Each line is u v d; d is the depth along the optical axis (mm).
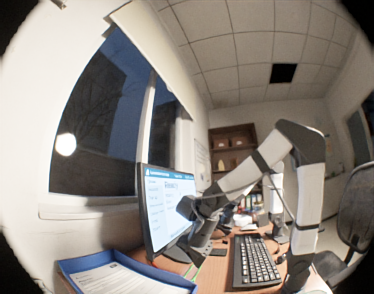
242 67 1733
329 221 1004
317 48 891
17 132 101
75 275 109
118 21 385
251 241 443
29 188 124
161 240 337
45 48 128
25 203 94
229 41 1299
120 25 407
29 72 103
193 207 287
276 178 513
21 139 117
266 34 1065
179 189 568
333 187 1233
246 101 2643
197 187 1462
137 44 563
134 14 497
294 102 2320
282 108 2411
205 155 2061
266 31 1017
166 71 930
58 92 238
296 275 93
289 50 1186
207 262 354
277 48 1231
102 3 274
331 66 1028
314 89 1810
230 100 2642
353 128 1057
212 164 2466
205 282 231
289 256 149
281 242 359
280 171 503
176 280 222
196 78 2035
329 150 1711
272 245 375
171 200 475
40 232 105
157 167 445
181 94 1209
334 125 1739
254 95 2411
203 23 1067
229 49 1430
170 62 1025
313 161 162
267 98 2459
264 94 2339
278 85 2003
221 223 563
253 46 1311
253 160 255
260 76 1867
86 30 273
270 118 2469
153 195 379
